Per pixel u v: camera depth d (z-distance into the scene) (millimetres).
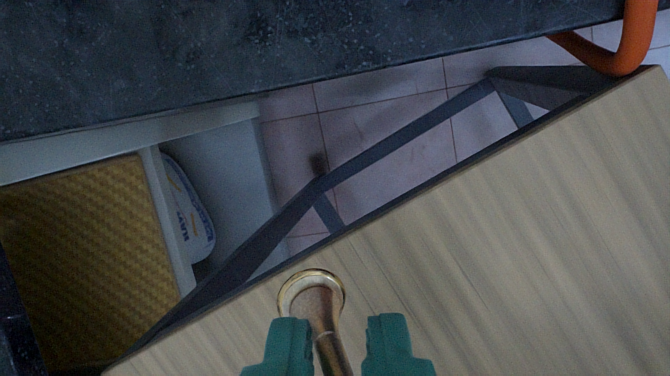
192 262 1190
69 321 925
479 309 367
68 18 359
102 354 906
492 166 339
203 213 1201
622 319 350
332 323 159
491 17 310
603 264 343
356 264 375
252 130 1174
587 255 343
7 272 454
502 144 359
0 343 446
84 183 837
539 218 343
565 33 430
